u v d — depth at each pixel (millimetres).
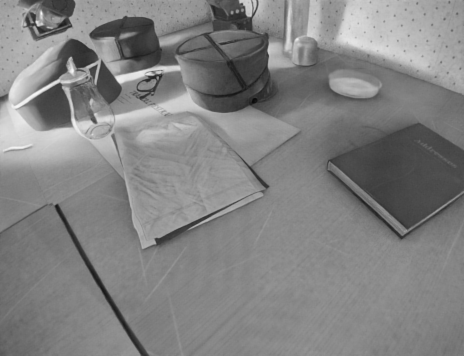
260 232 342
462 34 544
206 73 488
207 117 536
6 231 352
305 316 268
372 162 397
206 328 263
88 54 538
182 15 1009
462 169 380
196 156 429
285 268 306
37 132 537
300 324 263
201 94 521
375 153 412
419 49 632
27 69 498
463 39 548
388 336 249
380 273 297
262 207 371
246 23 798
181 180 391
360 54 753
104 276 304
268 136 483
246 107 559
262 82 540
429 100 573
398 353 237
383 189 358
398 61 686
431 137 438
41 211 378
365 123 510
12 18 627
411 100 573
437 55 609
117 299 285
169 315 272
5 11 601
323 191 389
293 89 618
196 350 248
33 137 524
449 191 350
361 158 404
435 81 644
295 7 666
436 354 232
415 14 595
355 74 671
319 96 591
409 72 681
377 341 246
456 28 547
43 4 480
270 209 368
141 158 428
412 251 314
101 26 712
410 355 234
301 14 678
